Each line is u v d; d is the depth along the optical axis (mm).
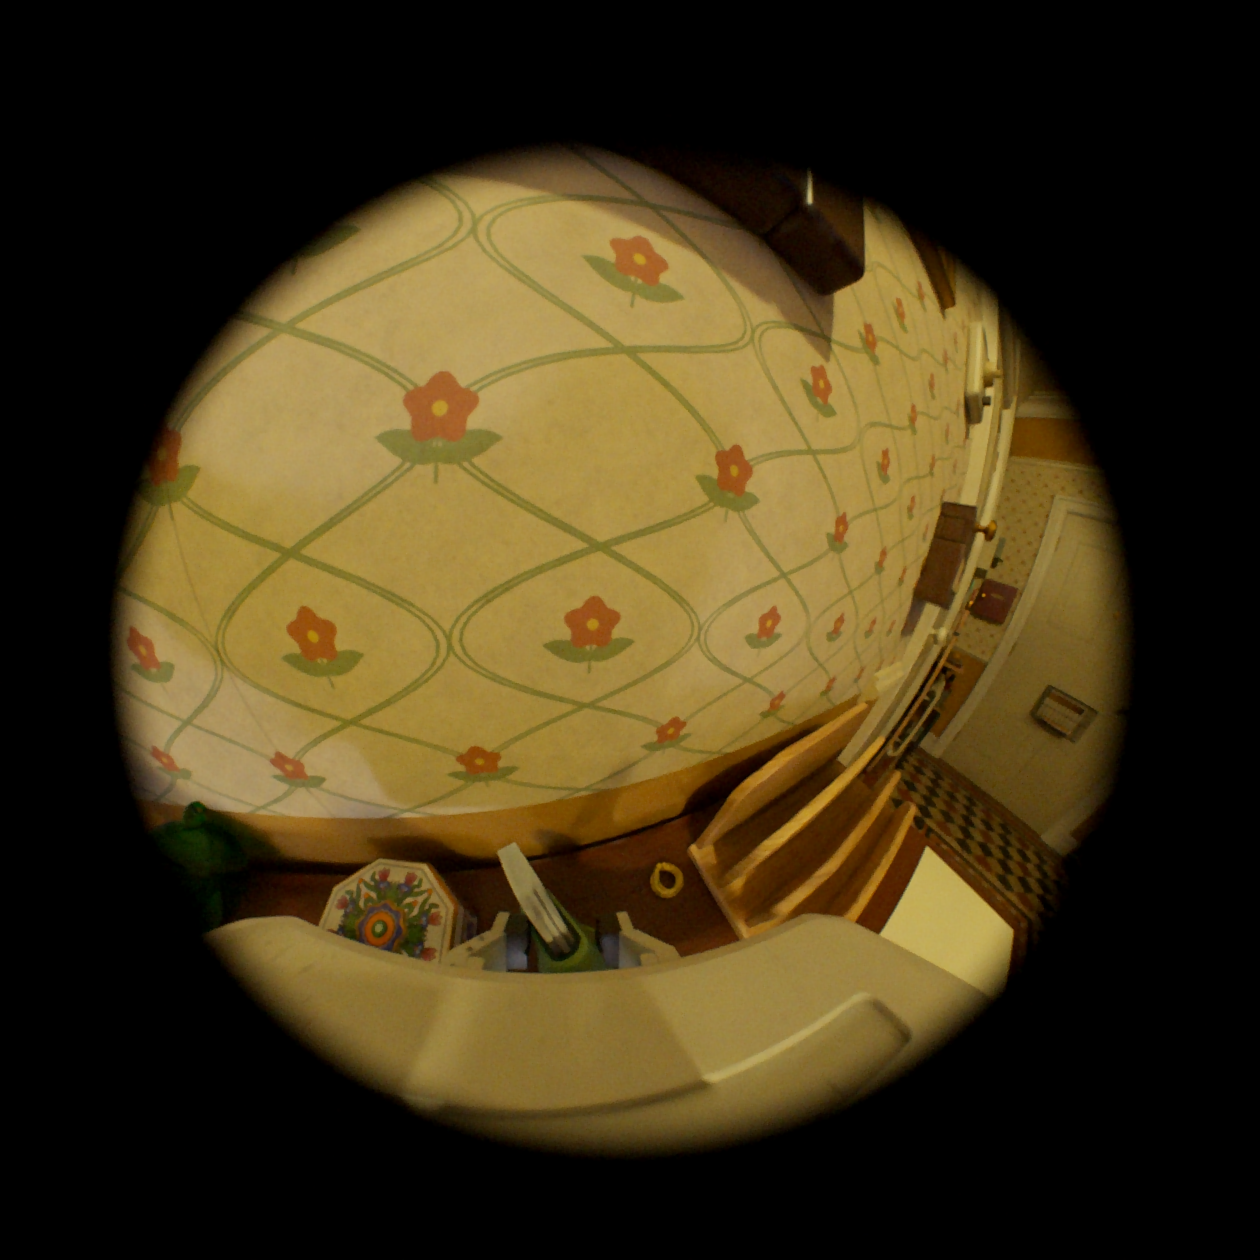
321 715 68
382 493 52
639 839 180
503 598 81
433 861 137
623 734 135
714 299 51
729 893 131
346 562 55
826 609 161
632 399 65
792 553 122
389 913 71
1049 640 542
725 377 68
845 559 145
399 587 66
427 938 69
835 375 78
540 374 53
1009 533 702
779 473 96
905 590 236
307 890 74
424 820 115
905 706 903
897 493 142
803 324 61
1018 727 698
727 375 68
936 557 221
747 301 53
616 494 79
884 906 105
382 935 60
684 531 94
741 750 208
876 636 243
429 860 135
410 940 65
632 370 60
